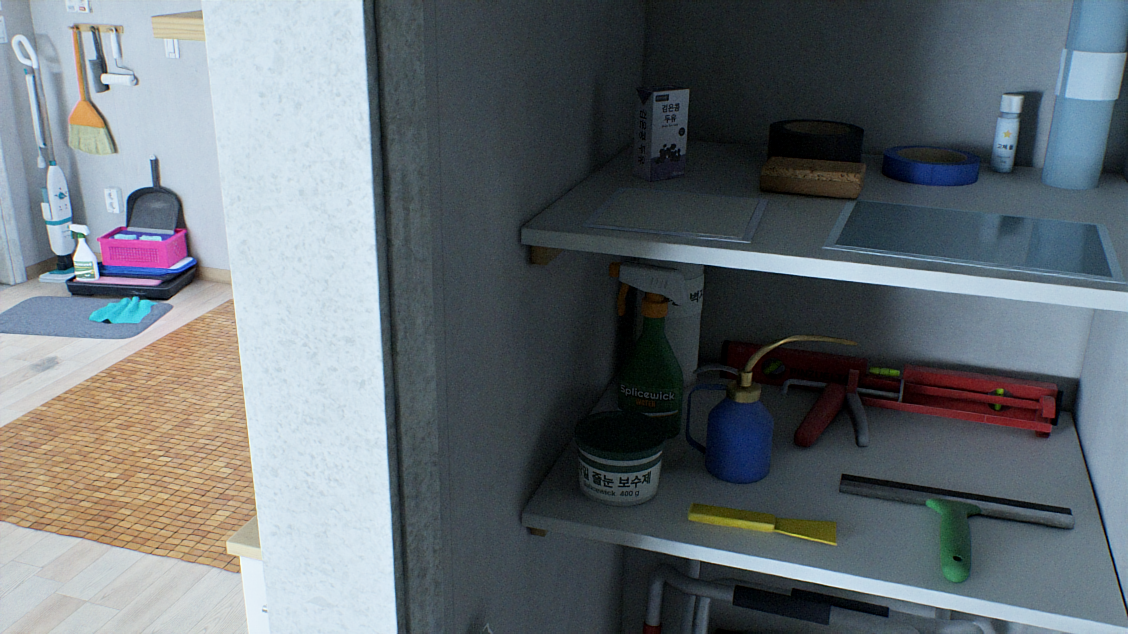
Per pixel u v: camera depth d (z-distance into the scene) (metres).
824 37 1.355
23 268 5.148
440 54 0.822
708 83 1.423
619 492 1.166
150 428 3.724
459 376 0.945
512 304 1.055
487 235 0.966
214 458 3.527
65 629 2.693
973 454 1.301
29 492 3.309
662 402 1.303
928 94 1.339
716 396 1.448
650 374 1.296
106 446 3.596
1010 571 1.069
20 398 3.949
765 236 1.024
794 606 1.515
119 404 3.900
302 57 0.719
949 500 1.170
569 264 1.227
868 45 1.342
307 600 0.895
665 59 1.430
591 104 1.230
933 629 1.490
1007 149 1.278
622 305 1.294
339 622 0.892
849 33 1.344
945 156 1.296
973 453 1.304
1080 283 0.904
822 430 1.334
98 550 3.025
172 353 4.353
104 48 4.958
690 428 1.357
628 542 1.131
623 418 1.224
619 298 1.292
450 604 0.995
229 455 3.548
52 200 5.095
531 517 1.161
